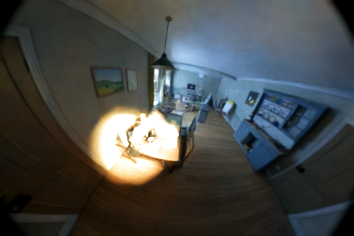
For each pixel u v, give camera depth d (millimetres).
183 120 2983
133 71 1263
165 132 660
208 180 1099
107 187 691
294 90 615
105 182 740
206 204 733
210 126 2855
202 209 671
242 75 2148
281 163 730
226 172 1227
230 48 883
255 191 757
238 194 796
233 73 2389
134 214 516
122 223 373
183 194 877
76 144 452
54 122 238
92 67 492
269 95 1275
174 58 2351
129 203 620
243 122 1966
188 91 5290
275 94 1015
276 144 881
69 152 362
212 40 838
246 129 1783
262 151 1105
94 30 310
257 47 538
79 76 396
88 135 615
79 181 396
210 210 648
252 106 1951
